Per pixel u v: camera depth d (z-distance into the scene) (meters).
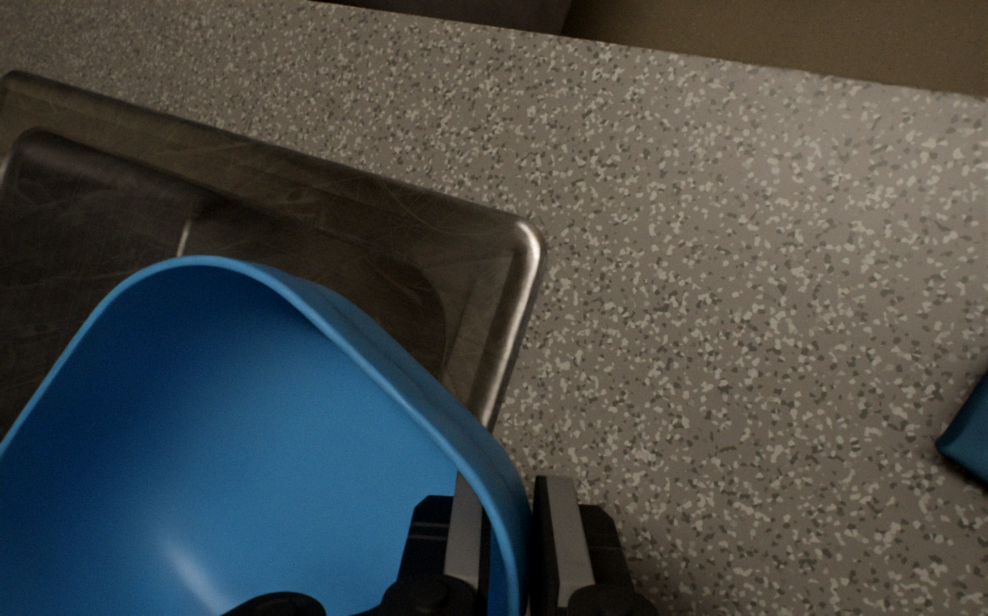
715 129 0.309
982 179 0.261
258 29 0.454
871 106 0.280
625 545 0.314
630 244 0.324
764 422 0.290
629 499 0.315
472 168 0.368
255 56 0.453
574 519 0.119
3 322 0.622
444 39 0.383
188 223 0.729
